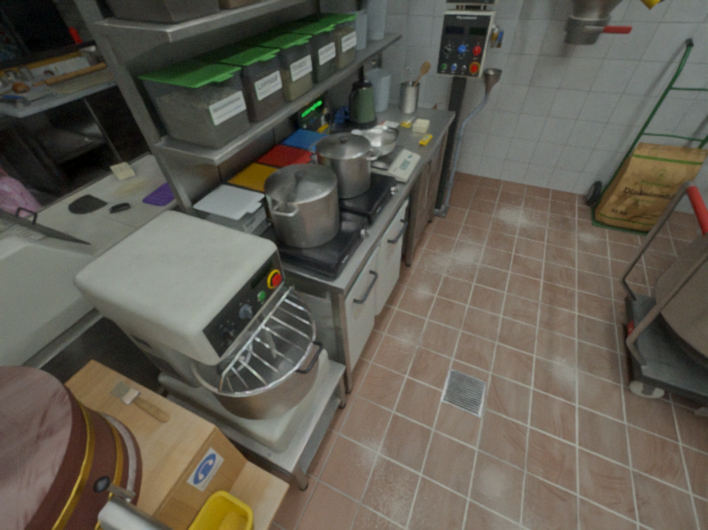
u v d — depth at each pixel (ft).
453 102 7.339
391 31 8.980
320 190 3.456
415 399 5.650
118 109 9.184
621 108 8.049
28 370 2.357
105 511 2.252
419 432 5.283
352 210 4.355
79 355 4.016
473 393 5.685
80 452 2.151
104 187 5.248
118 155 9.527
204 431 2.890
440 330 6.594
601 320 6.663
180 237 3.179
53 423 2.093
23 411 2.146
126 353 4.587
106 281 2.800
